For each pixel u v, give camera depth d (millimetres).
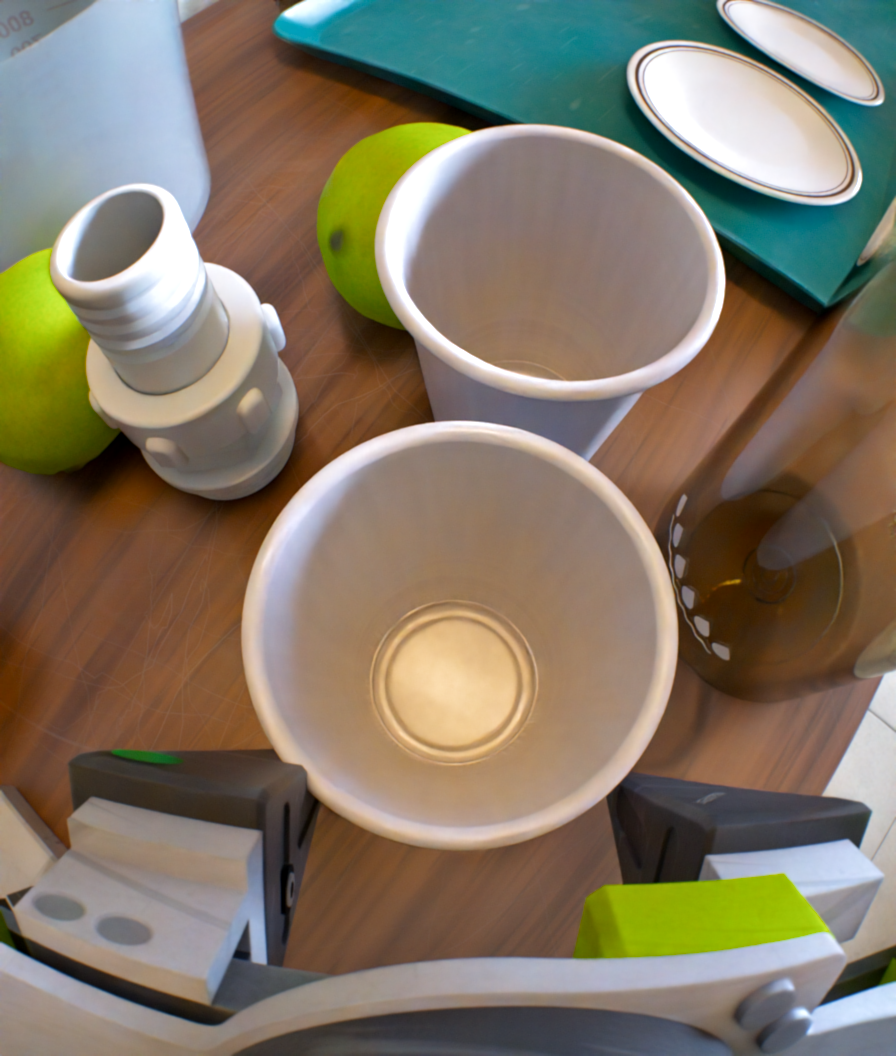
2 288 179
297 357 245
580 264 189
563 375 235
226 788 85
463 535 171
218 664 218
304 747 118
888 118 296
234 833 81
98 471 235
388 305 207
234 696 215
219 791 84
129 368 160
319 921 196
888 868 902
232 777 91
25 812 194
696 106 269
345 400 241
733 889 64
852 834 83
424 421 238
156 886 72
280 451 215
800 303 253
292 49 295
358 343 246
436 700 212
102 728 212
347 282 208
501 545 171
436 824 114
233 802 83
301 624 143
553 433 163
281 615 131
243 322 177
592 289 195
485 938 195
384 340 247
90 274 150
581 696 160
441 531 168
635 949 54
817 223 261
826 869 75
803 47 301
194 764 97
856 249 258
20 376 182
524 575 180
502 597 202
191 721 213
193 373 170
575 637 170
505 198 171
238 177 269
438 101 280
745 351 246
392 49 288
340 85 285
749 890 63
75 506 231
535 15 299
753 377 243
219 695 215
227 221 262
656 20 303
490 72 282
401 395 241
